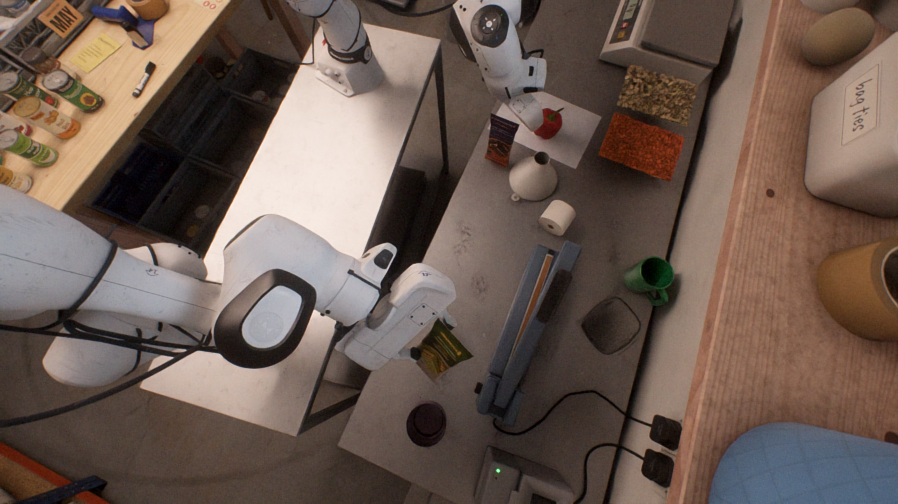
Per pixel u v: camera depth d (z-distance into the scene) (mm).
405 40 1136
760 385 324
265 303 362
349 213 960
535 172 896
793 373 327
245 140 1857
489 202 956
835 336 337
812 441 261
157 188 1694
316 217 957
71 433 1605
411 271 482
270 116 1778
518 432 788
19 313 422
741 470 280
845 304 327
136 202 1638
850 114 350
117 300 373
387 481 1545
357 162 1006
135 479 1551
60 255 299
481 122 2087
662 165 900
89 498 1428
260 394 826
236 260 373
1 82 998
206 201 1755
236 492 1535
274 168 1001
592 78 1076
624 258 909
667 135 935
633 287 852
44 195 1011
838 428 314
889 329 306
